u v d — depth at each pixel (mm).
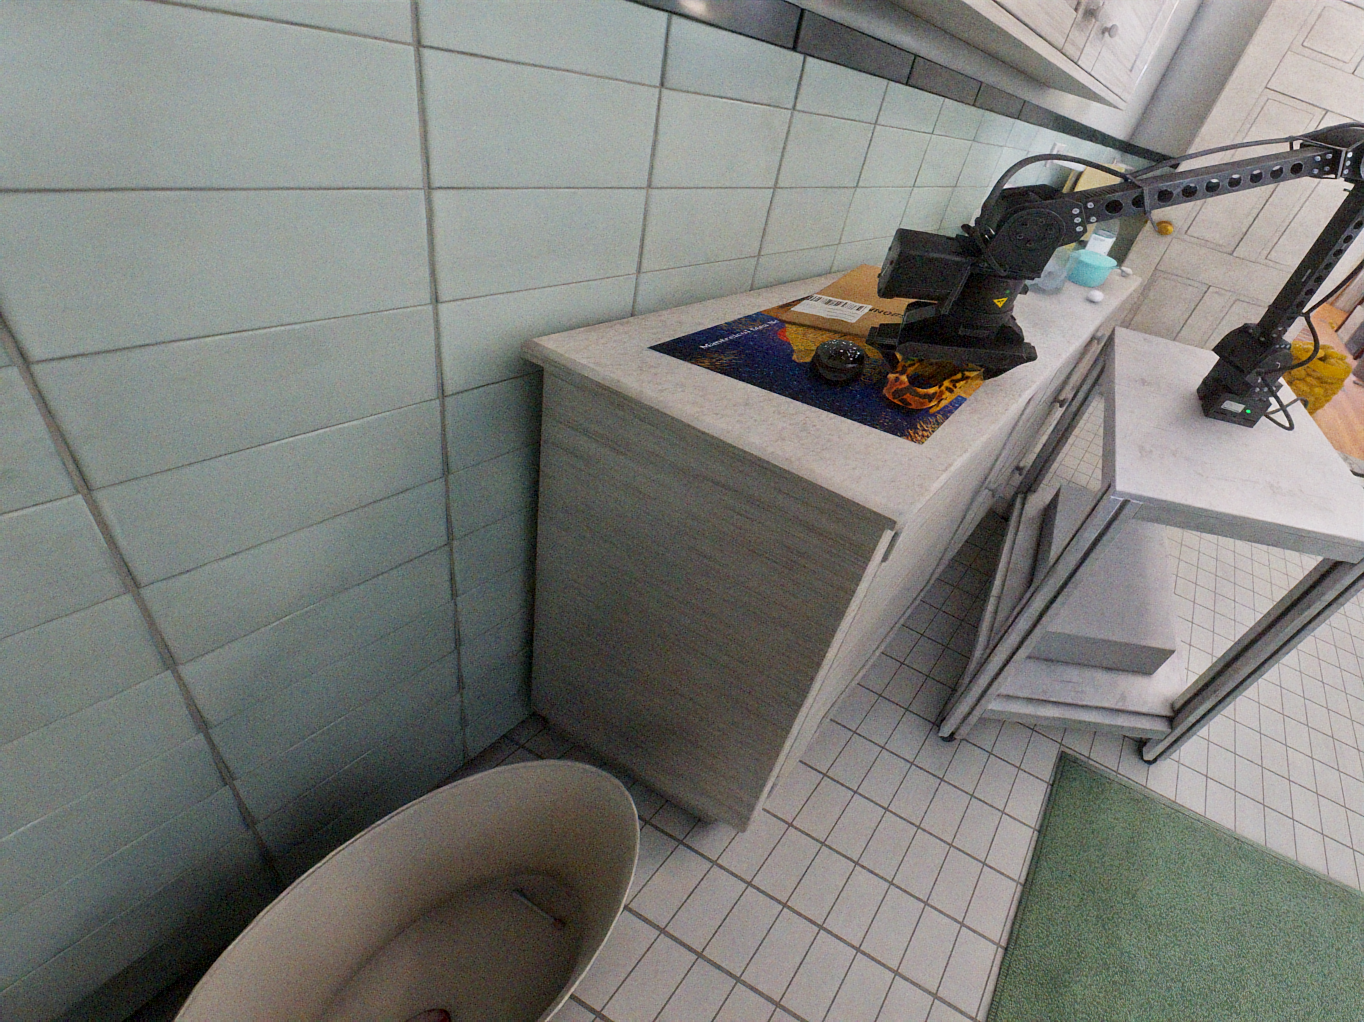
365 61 235
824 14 435
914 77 569
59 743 271
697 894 519
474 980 438
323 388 284
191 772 331
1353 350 3537
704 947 491
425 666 441
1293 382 2227
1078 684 730
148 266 215
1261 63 1328
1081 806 681
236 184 223
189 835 351
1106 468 561
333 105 234
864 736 684
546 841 479
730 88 394
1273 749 835
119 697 281
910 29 533
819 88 467
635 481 381
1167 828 688
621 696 500
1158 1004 542
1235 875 664
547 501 422
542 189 324
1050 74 671
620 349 363
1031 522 996
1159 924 599
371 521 342
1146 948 578
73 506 232
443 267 301
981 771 687
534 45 282
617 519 404
